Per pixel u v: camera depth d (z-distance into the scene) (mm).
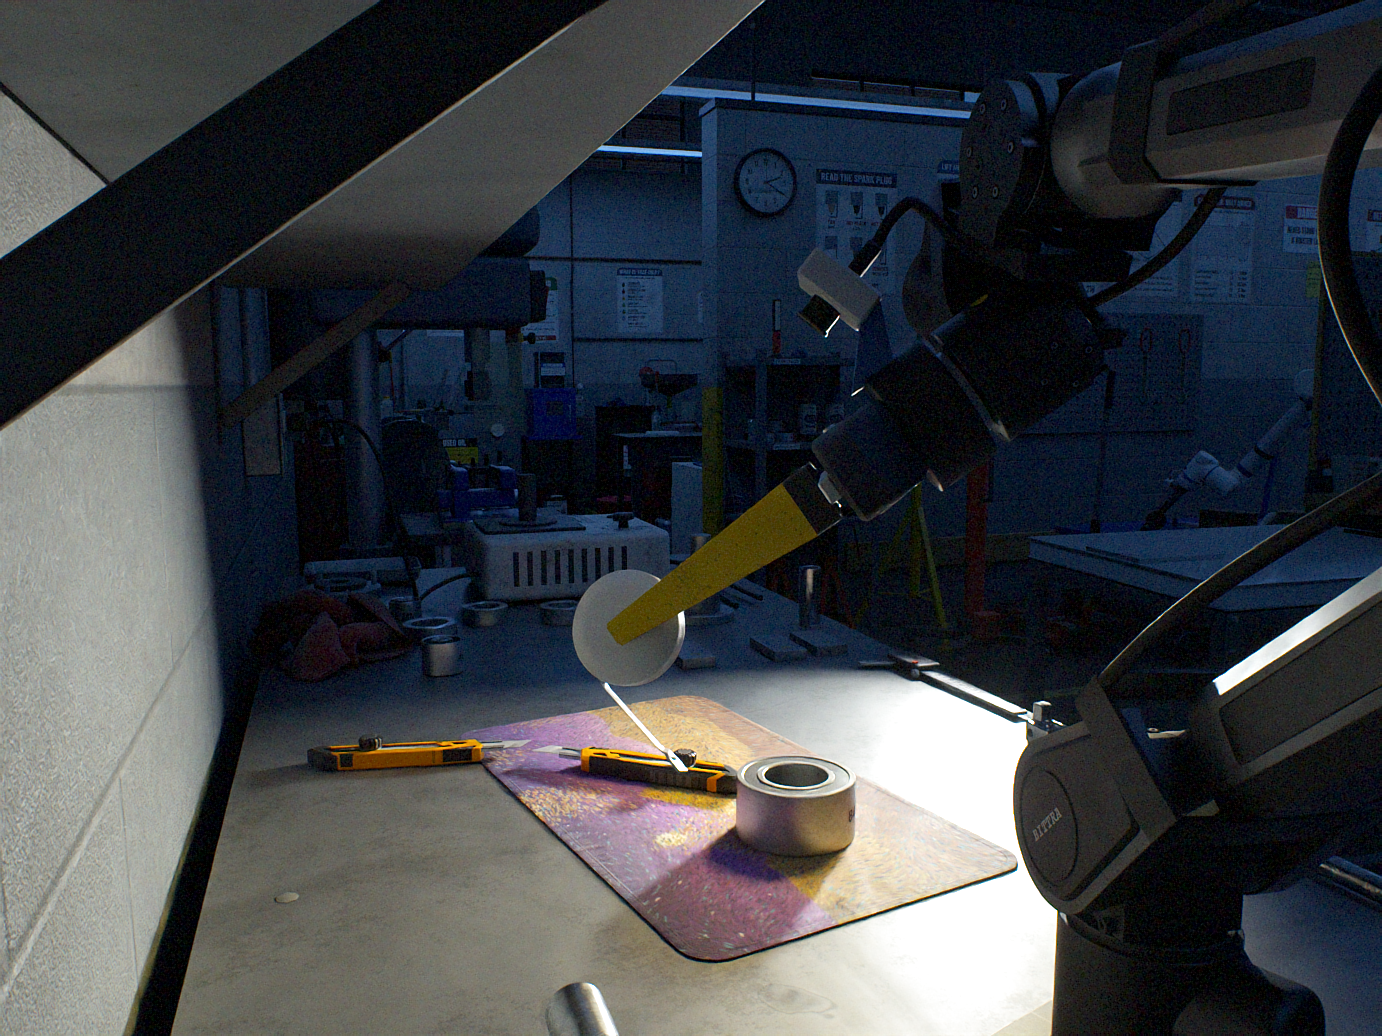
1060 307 434
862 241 5008
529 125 463
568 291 9193
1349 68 257
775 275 4893
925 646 4910
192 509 889
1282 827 315
